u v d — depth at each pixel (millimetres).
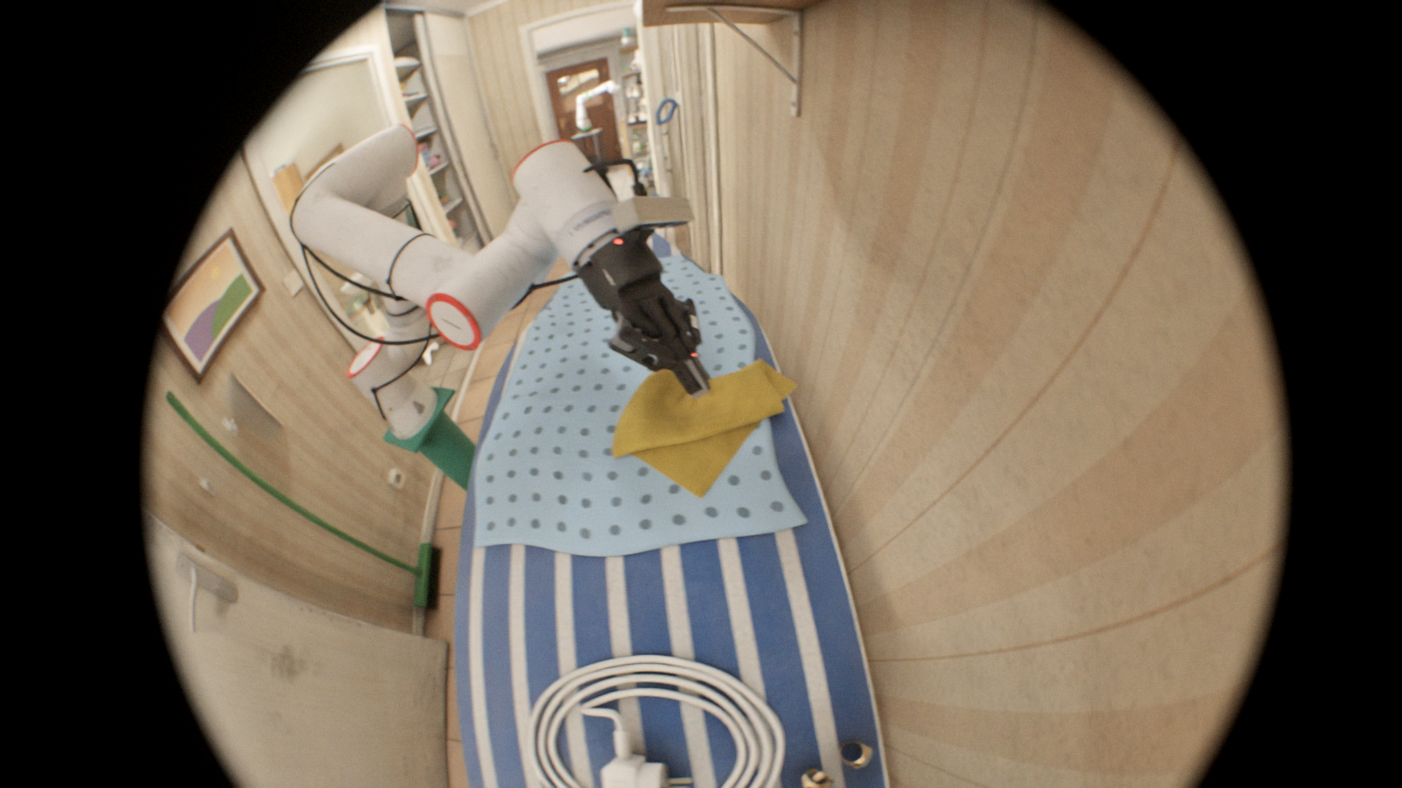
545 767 200
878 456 284
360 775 365
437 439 685
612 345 289
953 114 85
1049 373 102
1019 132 59
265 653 241
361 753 417
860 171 189
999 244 106
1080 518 93
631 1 776
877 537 304
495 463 350
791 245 375
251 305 264
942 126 98
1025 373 116
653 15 132
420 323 535
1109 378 70
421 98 720
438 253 240
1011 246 99
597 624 270
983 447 156
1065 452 100
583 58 2541
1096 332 71
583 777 203
